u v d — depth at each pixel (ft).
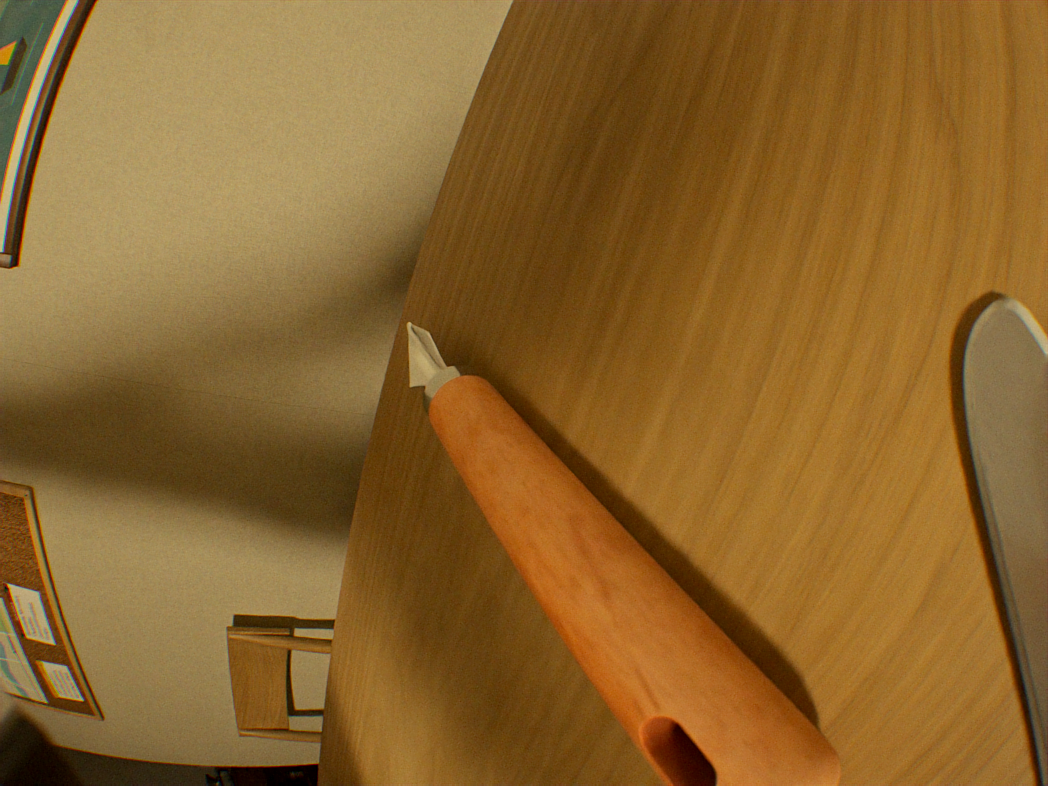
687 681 0.191
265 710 2.812
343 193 2.176
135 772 5.152
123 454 1.997
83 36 1.132
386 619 0.668
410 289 0.746
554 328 0.426
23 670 1.733
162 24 1.355
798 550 0.221
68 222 1.484
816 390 0.227
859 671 0.173
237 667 2.639
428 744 0.519
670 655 0.204
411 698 0.572
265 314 2.198
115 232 1.649
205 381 2.143
